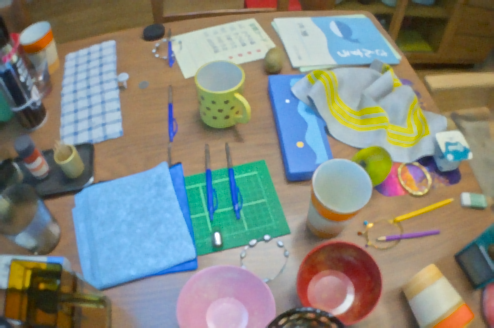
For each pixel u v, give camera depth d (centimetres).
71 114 62.6
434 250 48.8
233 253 48.8
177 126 61.5
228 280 43.2
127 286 45.3
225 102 55.6
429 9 154.1
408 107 62.4
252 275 41.0
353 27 79.0
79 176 54.6
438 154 56.4
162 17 93.5
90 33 193.9
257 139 60.2
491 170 76.3
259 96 65.9
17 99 53.4
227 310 43.0
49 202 52.1
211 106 56.5
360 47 74.4
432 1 152.3
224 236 49.9
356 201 46.8
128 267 45.2
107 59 71.7
